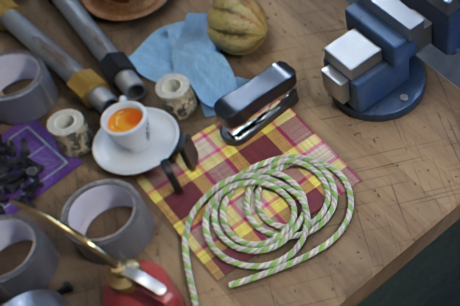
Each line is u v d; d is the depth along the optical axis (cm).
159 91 103.2
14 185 98.8
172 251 94.8
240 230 96.4
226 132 103.8
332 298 91.4
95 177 101.1
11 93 109.2
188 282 91.6
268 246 94.1
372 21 100.3
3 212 96.7
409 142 104.9
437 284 119.1
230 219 97.3
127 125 98.4
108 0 116.7
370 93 103.2
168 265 93.7
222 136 103.4
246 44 108.9
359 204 99.0
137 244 93.4
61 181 100.7
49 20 117.7
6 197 98.1
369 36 100.9
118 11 117.6
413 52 101.7
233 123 100.0
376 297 102.2
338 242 95.8
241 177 98.9
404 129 106.2
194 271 93.3
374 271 93.6
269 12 119.2
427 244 100.6
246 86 101.8
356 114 106.2
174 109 104.6
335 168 101.0
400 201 99.4
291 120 106.7
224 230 95.7
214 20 107.4
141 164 100.6
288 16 118.7
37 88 103.4
